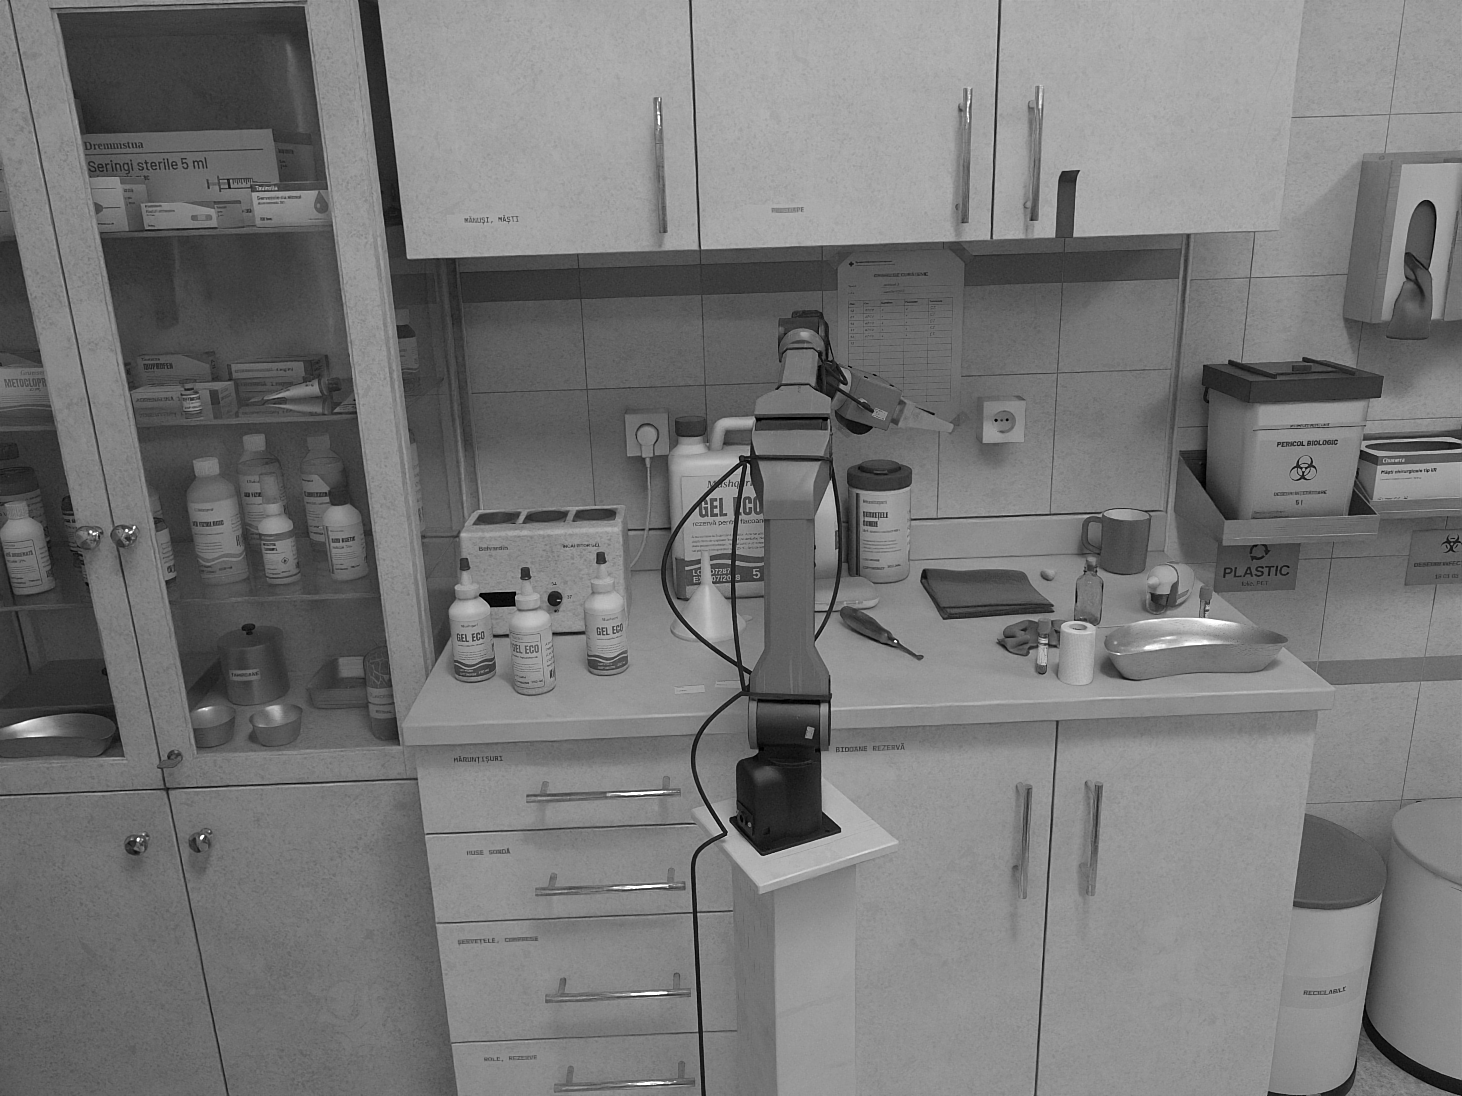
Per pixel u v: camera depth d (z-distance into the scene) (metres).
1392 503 1.888
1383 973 2.082
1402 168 1.799
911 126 1.531
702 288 1.903
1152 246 1.902
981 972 1.636
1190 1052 1.687
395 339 1.539
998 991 1.647
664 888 1.531
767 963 1.218
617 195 1.547
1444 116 1.853
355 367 1.510
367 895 1.748
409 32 1.481
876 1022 1.657
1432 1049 2.006
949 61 1.508
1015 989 1.646
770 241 1.570
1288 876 1.602
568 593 1.720
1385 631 2.120
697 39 1.492
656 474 1.996
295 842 1.718
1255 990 1.658
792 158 1.539
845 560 2.035
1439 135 1.862
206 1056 1.828
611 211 1.553
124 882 1.730
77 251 1.458
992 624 1.739
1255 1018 1.672
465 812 1.538
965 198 1.518
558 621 1.733
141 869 1.724
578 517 1.782
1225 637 1.602
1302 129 1.853
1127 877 1.595
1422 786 2.220
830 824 1.218
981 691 1.514
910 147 1.539
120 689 1.637
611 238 1.564
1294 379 1.779
